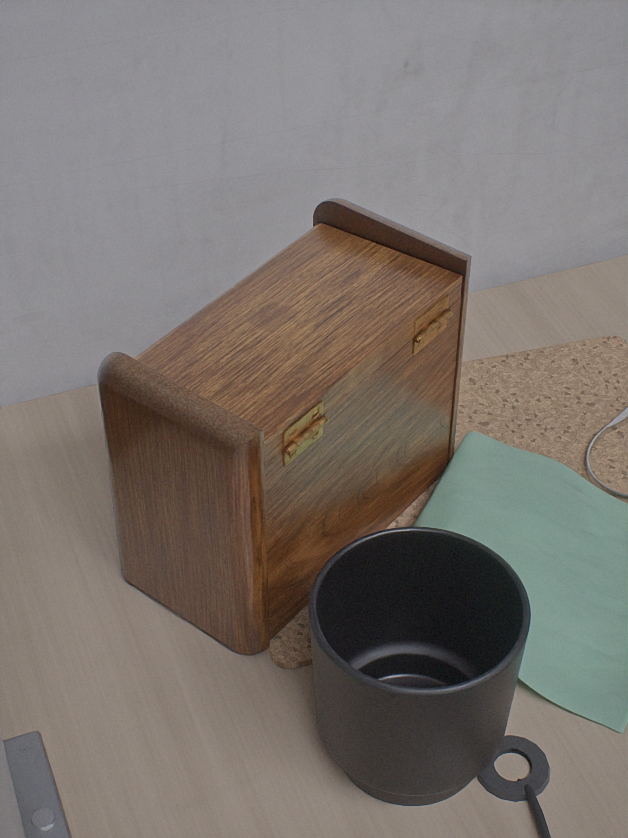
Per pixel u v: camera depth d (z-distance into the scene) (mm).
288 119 749
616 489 734
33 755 615
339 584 595
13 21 661
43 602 684
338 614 605
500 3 751
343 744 581
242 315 644
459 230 841
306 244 685
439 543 599
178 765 619
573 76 799
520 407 779
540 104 803
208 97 723
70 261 755
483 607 605
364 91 755
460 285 661
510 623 587
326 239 687
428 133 788
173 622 676
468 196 827
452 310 665
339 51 734
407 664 641
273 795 608
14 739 621
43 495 735
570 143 830
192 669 656
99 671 655
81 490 738
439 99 776
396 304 644
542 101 803
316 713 607
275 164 764
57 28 671
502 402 782
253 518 599
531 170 832
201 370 615
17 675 653
